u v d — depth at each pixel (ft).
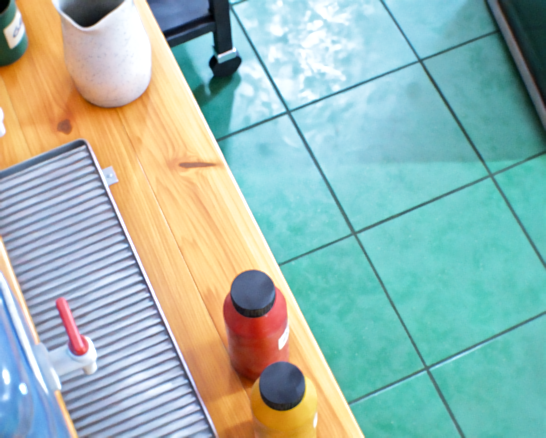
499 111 7.947
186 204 5.002
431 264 7.432
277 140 7.892
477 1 8.393
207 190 5.030
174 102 5.244
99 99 5.162
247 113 7.998
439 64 8.140
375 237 7.534
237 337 4.242
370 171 7.758
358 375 7.105
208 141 5.143
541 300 7.287
